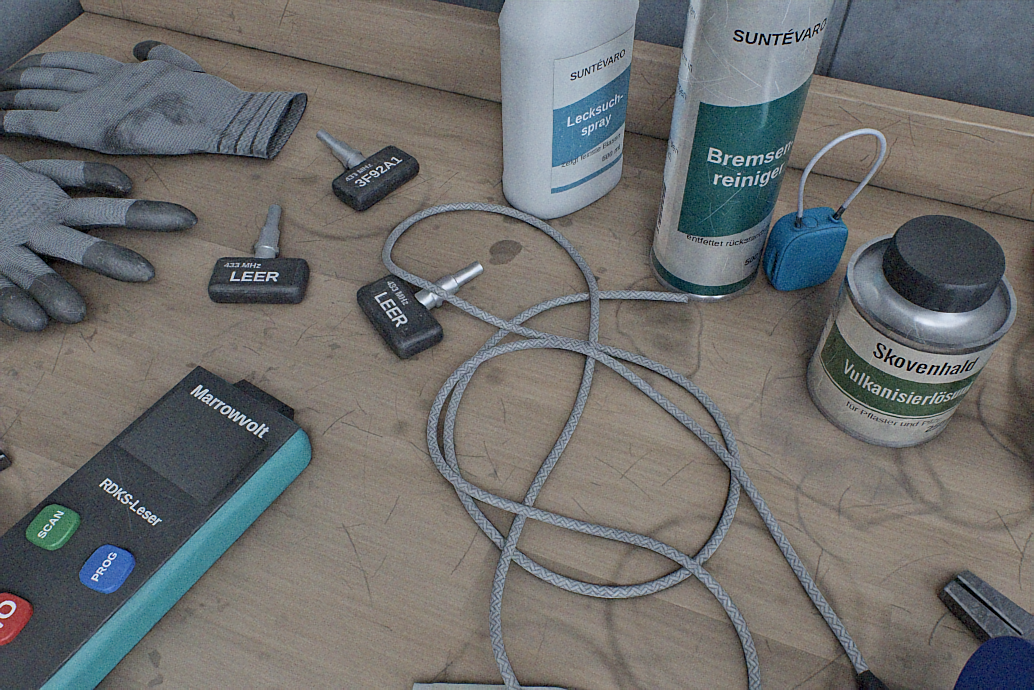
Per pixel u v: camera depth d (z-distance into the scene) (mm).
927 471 427
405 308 484
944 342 382
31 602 358
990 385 461
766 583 391
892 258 386
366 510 418
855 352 409
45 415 458
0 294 474
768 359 475
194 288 516
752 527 409
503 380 468
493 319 480
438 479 429
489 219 552
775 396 458
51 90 609
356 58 652
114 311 505
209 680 367
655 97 579
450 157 593
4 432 451
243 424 414
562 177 525
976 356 385
